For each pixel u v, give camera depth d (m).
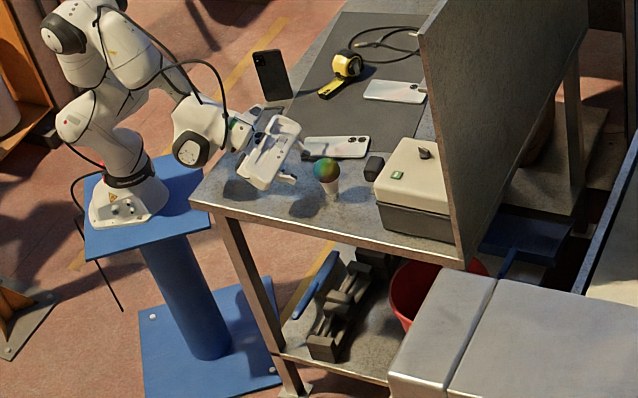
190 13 4.642
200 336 3.048
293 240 3.522
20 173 3.874
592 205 3.563
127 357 3.168
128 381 3.096
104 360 3.162
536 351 1.751
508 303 1.834
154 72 2.276
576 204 3.278
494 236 3.171
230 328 3.220
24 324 3.273
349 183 2.487
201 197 2.480
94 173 2.646
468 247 2.287
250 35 4.473
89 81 2.414
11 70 3.882
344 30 2.970
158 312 3.284
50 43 2.219
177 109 2.306
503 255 3.101
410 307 2.852
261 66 2.667
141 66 2.252
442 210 2.241
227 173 2.541
